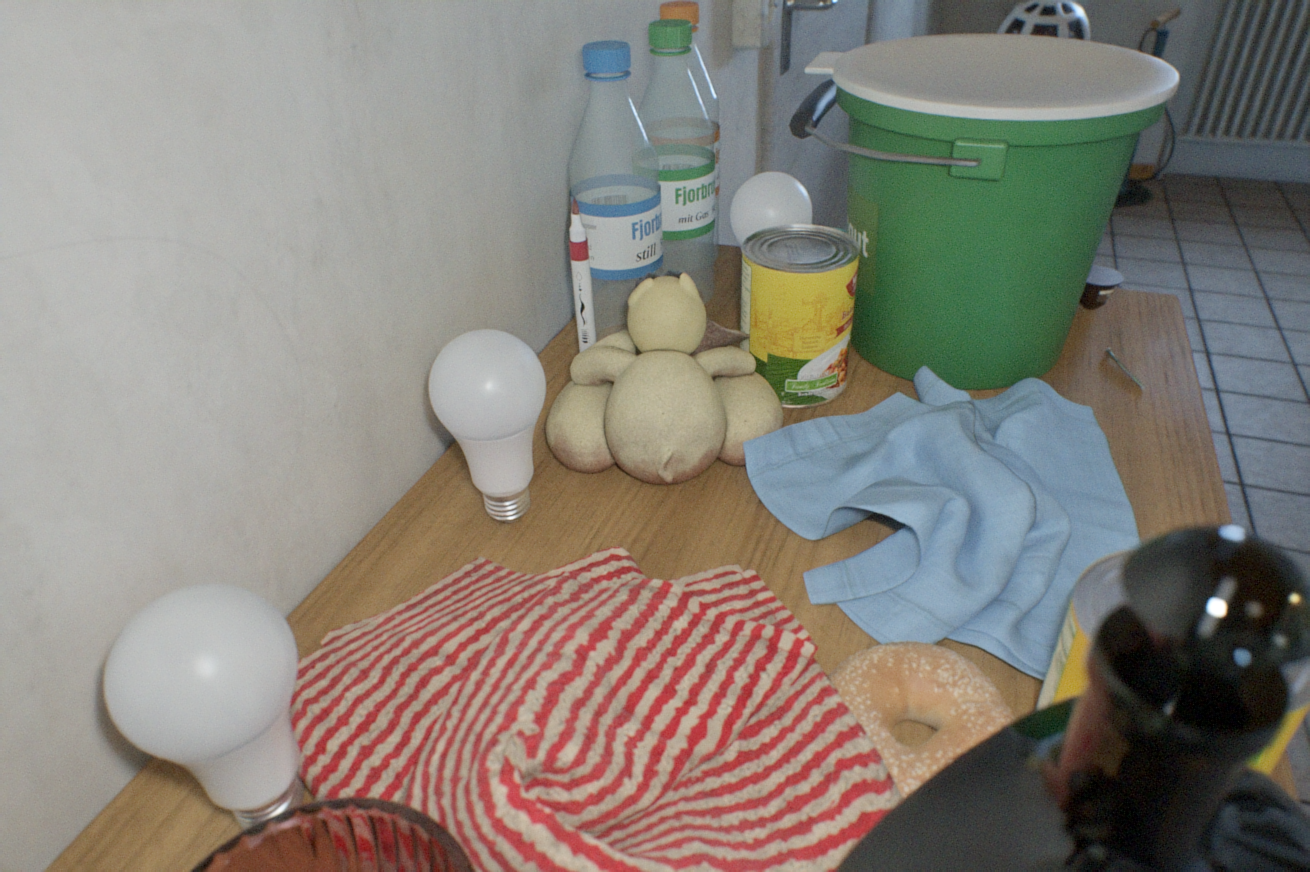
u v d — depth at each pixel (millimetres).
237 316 399
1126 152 529
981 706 364
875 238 583
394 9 462
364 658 398
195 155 363
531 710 310
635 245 617
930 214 542
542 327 687
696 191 667
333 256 451
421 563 485
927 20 3037
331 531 488
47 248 312
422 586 470
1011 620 412
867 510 439
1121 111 483
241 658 291
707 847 305
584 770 311
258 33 382
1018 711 392
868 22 1885
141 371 357
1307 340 2432
